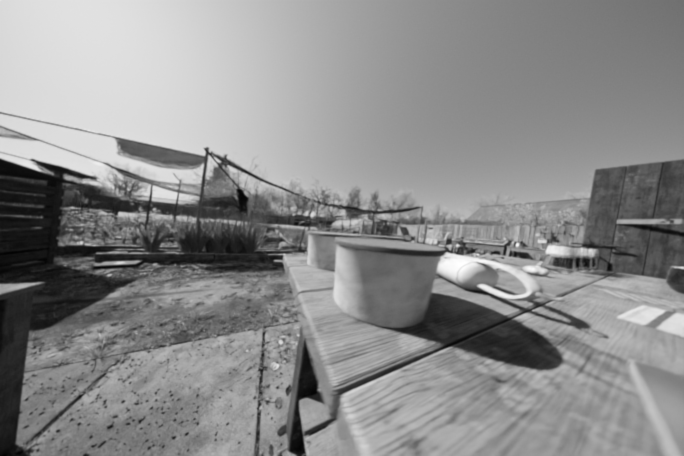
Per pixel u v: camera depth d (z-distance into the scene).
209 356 0.743
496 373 0.120
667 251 1.156
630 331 0.201
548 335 0.177
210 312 1.095
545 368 0.129
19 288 0.388
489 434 0.082
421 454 0.072
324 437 0.363
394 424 0.083
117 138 2.327
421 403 0.094
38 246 1.583
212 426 0.494
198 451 0.439
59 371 0.620
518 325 0.193
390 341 0.145
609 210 1.332
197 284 1.519
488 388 0.107
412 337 0.154
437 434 0.080
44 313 0.942
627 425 0.092
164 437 0.461
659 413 0.092
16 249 1.446
